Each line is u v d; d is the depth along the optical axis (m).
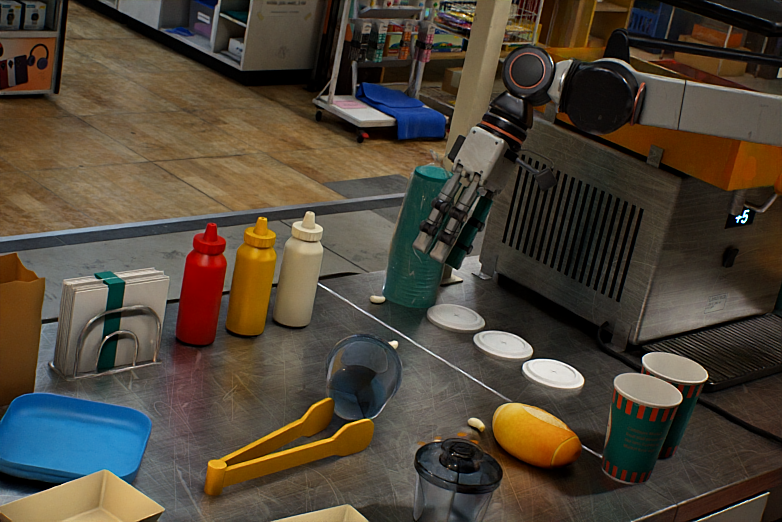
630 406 1.867
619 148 2.326
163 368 1.969
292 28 7.121
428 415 1.987
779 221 2.486
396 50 7.555
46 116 6.015
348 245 5.253
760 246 2.475
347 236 5.340
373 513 1.716
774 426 2.170
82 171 5.461
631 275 2.313
